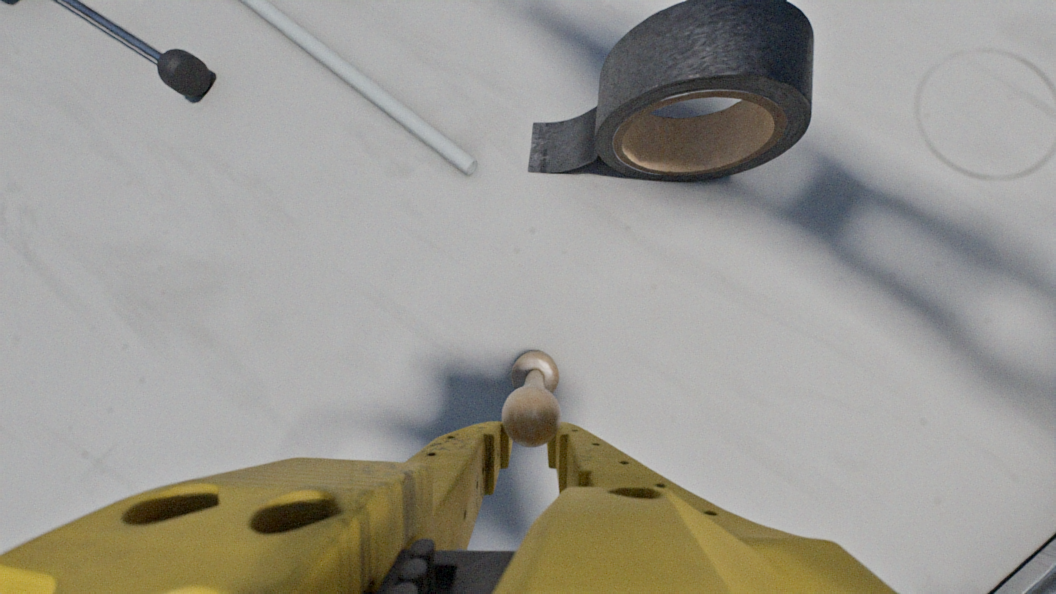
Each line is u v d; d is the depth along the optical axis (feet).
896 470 0.552
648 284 0.599
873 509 0.548
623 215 0.613
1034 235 0.581
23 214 0.661
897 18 0.631
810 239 0.596
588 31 0.653
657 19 0.404
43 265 0.648
